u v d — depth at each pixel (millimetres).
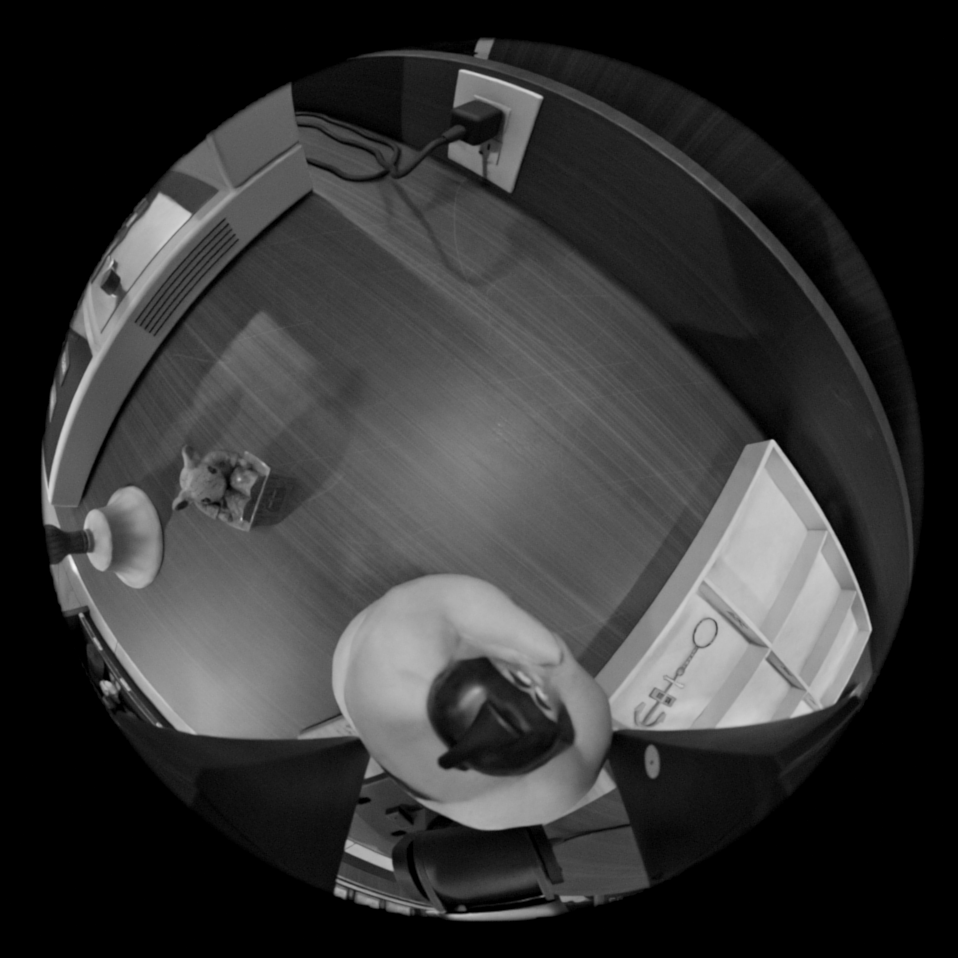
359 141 276
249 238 246
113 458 234
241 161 164
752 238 168
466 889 103
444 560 265
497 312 279
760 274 186
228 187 188
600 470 281
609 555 278
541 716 84
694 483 291
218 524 246
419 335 271
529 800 82
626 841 266
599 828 264
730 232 178
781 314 197
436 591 114
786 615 266
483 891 102
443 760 79
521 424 276
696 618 280
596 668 273
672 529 286
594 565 277
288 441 256
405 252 274
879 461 192
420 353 271
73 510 221
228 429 251
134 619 228
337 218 269
